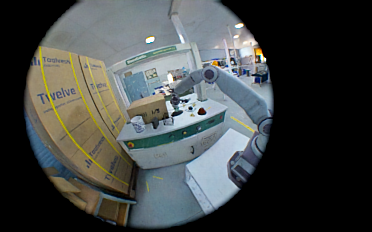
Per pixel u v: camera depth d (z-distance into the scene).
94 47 1.050
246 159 0.095
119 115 1.002
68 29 0.360
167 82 3.901
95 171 0.344
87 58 0.570
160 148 0.570
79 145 0.331
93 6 0.285
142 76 3.787
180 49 0.528
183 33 0.809
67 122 0.303
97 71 0.728
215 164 0.261
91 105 0.560
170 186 0.528
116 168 0.551
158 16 0.777
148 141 0.560
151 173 0.758
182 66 3.887
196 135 0.518
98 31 0.715
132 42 1.495
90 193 0.207
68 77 0.354
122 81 4.348
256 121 0.092
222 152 0.297
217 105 0.509
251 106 0.105
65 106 0.313
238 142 0.270
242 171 0.095
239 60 2.943
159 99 0.596
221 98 1.741
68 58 0.341
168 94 1.409
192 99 0.825
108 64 2.264
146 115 0.640
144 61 0.601
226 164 0.219
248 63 2.275
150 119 0.653
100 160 0.439
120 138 0.576
